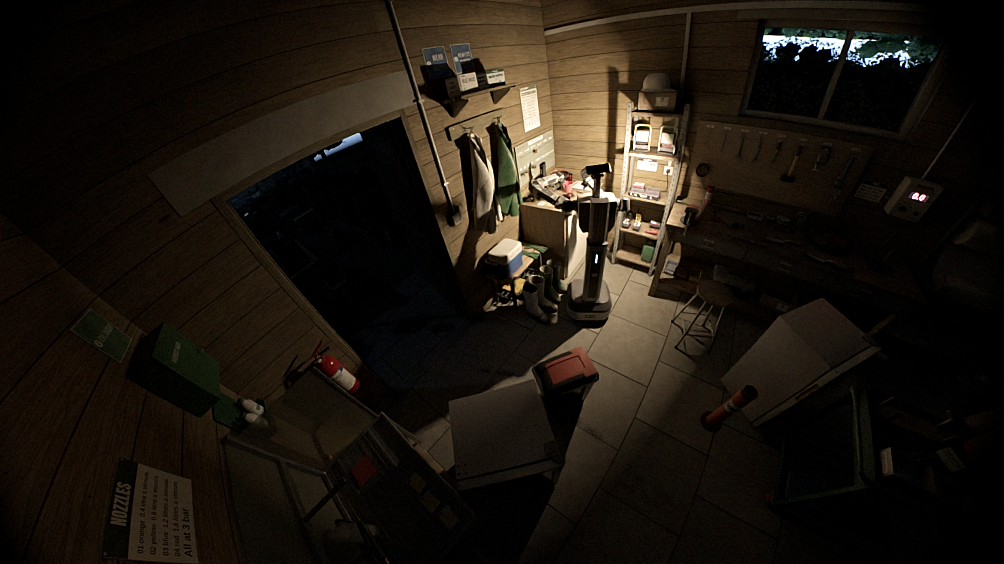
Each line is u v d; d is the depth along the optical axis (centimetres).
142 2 42.5
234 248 102.5
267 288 120.9
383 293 358.4
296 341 143.0
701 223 182.6
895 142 80.6
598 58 186.4
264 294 120.6
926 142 67.3
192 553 39.9
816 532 85.1
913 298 82.4
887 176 92.4
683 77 154.2
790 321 109.3
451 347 264.4
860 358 81.2
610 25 161.3
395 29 114.5
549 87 233.5
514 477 99.0
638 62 169.0
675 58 149.6
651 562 109.2
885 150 87.0
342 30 97.1
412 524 107.9
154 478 45.6
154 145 64.8
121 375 56.4
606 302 229.1
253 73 80.5
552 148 274.7
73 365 41.3
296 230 707.9
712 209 193.3
